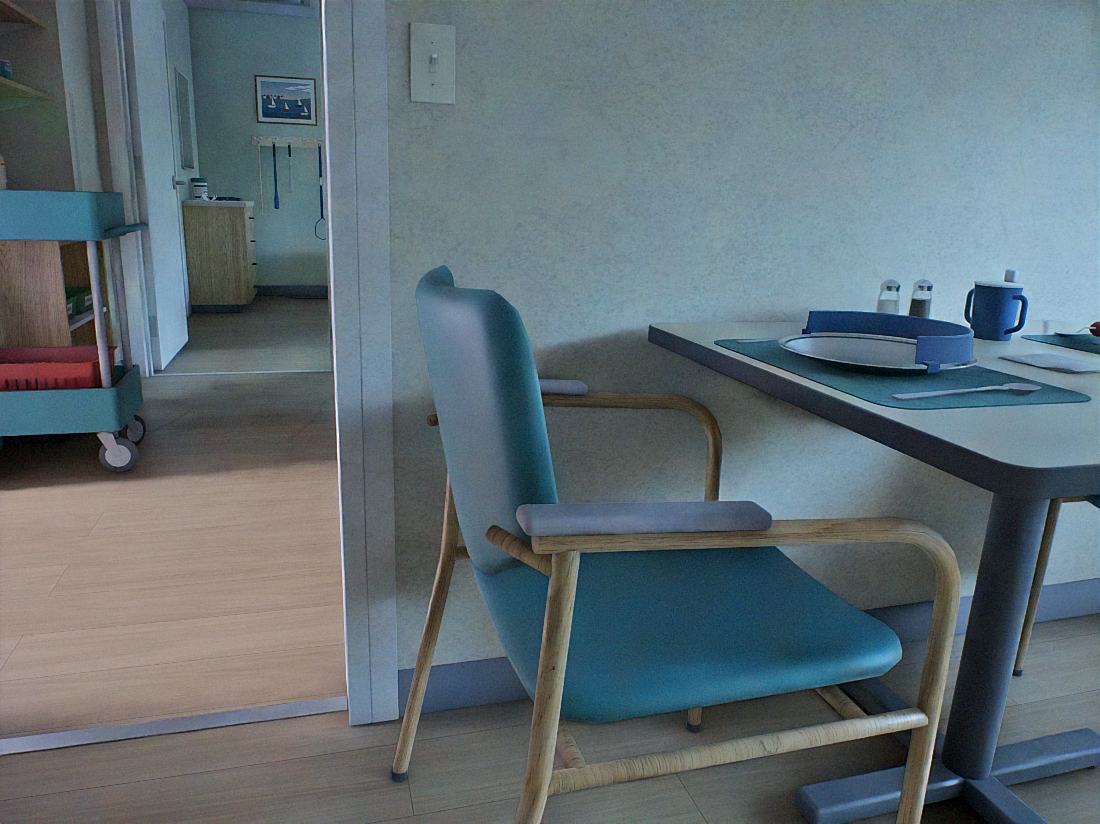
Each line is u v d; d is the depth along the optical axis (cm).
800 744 82.4
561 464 144.3
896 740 146.0
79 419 257.8
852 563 169.5
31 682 154.1
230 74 696.4
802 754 141.5
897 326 113.3
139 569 202.1
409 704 129.1
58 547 212.7
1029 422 79.4
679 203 137.5
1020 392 90.2
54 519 230.6
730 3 130.8
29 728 140.8
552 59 125.3
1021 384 92.5
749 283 145.2
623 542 69.7
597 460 146.1
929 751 87.9
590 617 97.1
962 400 87.1
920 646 178.4
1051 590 188.7
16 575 196.4
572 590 69.7
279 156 724.8
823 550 166.4
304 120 722.1
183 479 266.6
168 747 137.6
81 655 163.8
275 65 704.4
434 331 80.9
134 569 202.0
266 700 151.6
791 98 138.1
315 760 135.9
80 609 181.8
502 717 149.2
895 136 145.7
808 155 141.8
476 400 74.6
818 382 94.1
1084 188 160.8
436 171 124.9
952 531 175.2
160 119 443.2
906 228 151.5
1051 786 134.9
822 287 149.7
